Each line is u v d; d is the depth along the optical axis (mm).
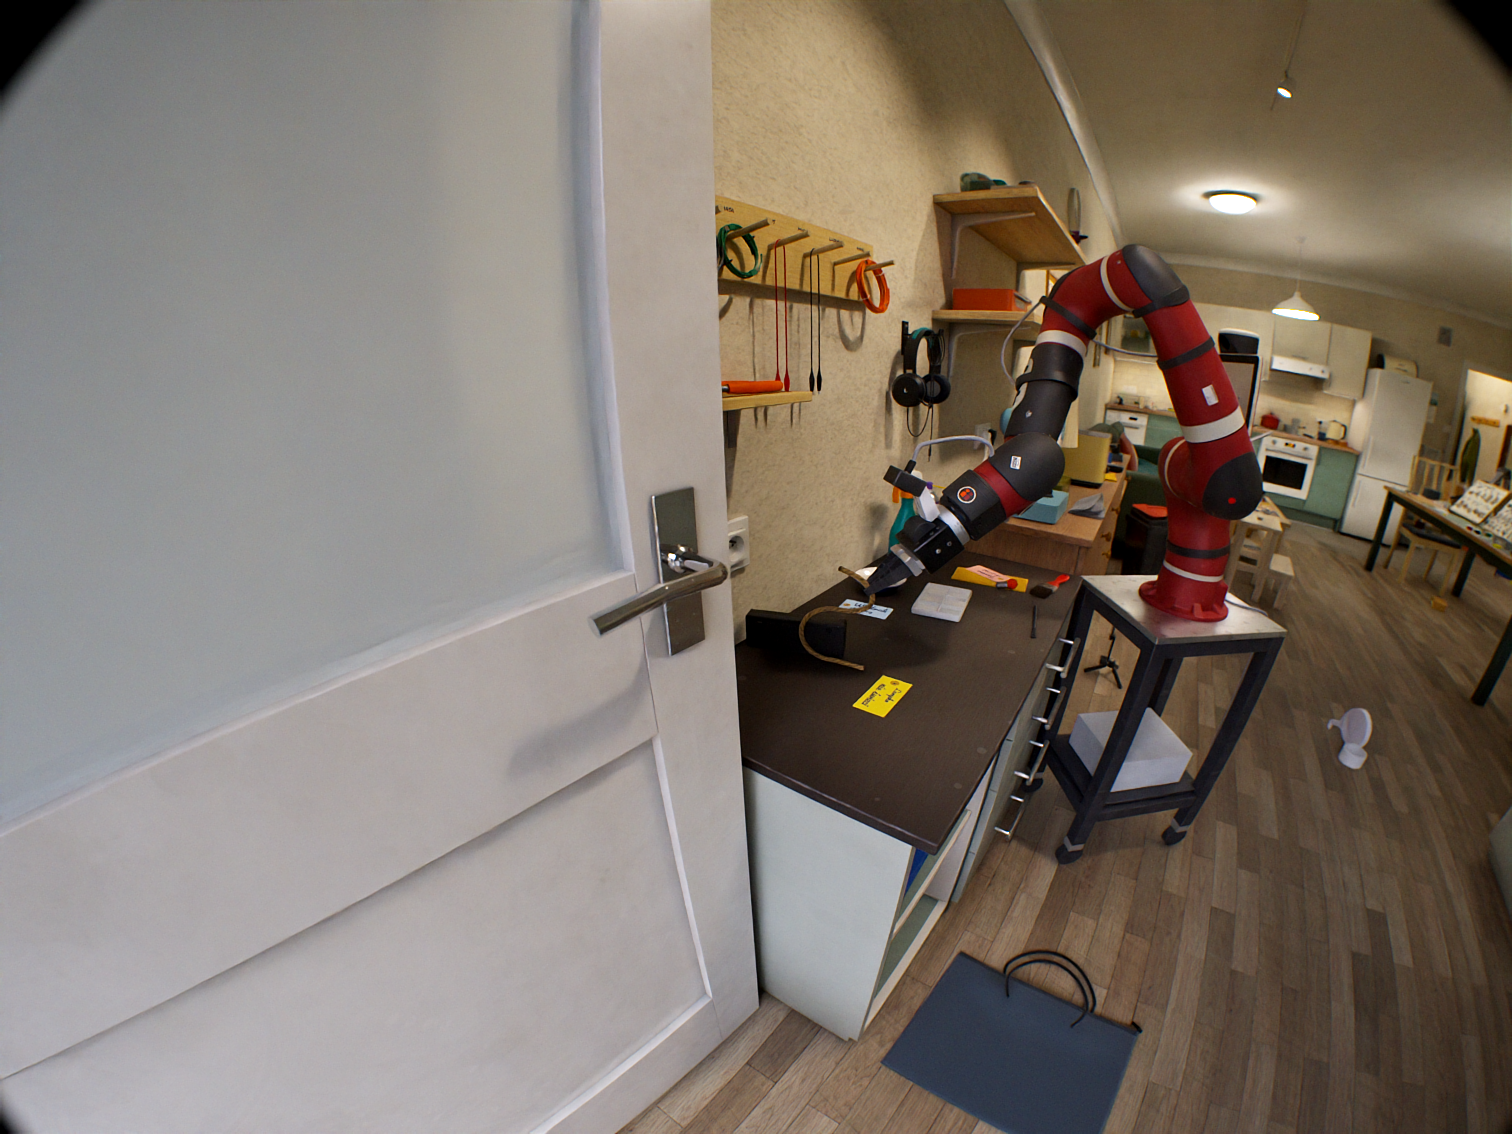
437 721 332
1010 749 878
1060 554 1223
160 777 198
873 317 992
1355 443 3706
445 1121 418
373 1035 340
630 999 620
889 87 818
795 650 883
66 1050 132
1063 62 1525
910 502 1169
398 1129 369
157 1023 194
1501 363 2466
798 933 767
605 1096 625
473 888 399
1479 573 3021
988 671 814
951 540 697
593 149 290
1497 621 2142
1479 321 2490
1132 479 2946
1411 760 1277
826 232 783
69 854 153
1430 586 2749
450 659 330
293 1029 281
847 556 1155
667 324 376
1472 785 1075
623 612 353
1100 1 1062
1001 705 731
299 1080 283
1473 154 816
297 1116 279
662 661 478
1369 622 2279
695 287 382
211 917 224
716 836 626
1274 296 3911
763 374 791
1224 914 985
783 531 943
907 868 564
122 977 172
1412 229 1807
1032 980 943
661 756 516
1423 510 2210
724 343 709
